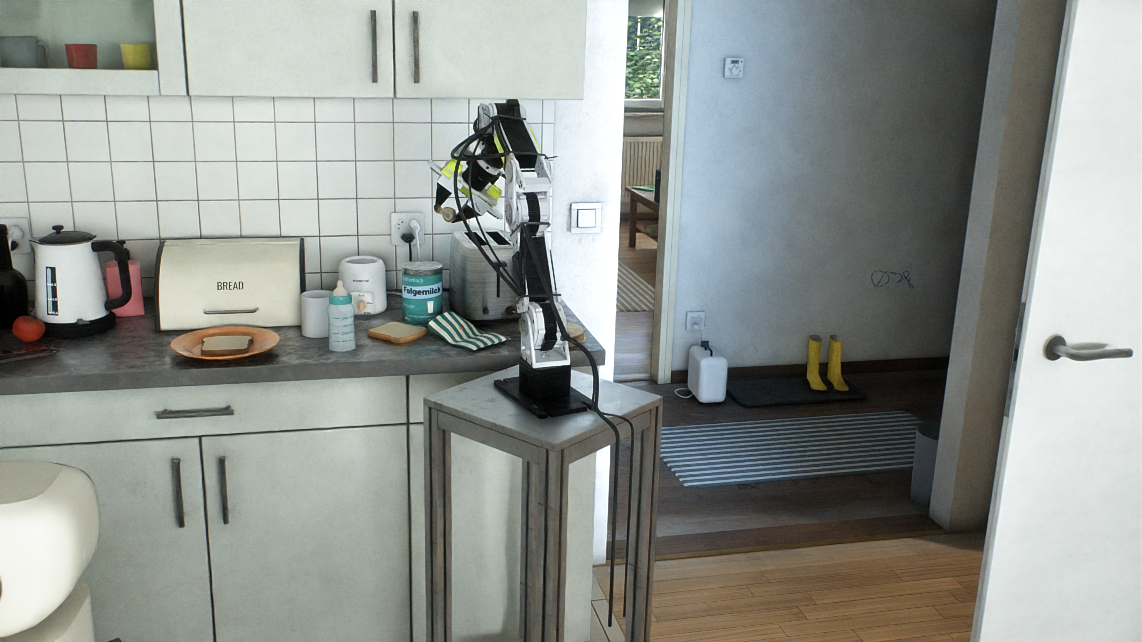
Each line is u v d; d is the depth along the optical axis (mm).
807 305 4971
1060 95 1876
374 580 2462
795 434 4322
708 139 4632
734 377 4975
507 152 2041
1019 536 2131
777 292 4916
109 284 2509
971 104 4876
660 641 2865
